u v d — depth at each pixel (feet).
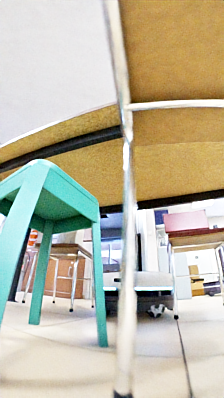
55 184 1.273
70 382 0.535
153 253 8.525
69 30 4.390
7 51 4.748
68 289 7.599
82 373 0.634
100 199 3.573
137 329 1.706
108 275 3.028
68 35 4.531
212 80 0.736
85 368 0.694
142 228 4.366
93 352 0.949
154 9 0.497
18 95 6.379
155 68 0.722
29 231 4.174
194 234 2.940
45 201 1.714
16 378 0.483
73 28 4.342
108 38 0.612
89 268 9.109
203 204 14.139
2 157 2.502
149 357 0.864
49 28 4.274
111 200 3.595
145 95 0.853
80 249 3.923
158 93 0.837
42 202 1.735
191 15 0.497
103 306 1.243
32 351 0.821
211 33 0.545
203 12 0.478
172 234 3.055
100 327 1.149
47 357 0.774
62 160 2.581
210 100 0.767
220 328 1.366
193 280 11.478
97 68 5.593
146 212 10.029
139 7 0.495
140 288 2.691
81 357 0.843
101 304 1.252
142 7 0.494
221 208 14.796
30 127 7.915
